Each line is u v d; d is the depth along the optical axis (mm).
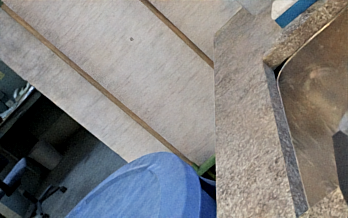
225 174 809
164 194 983
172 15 2301
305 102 995
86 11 2297
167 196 974
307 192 691
